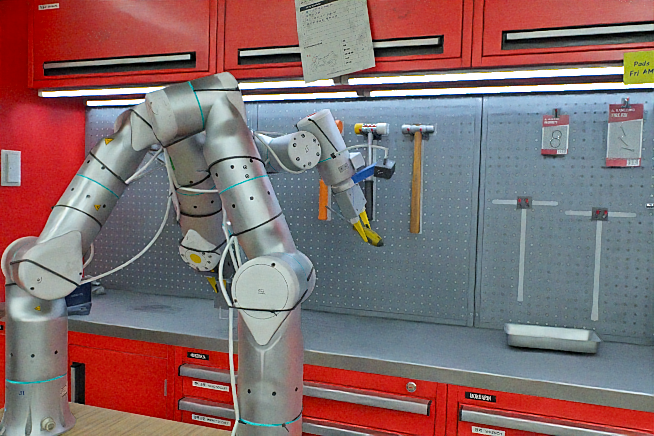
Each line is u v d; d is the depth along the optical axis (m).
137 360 1.695
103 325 1.729
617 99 1.641
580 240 1.687
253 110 2.043
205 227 1.367
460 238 1.807
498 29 1.490
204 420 1.621
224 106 1.175
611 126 1.629
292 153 1.515
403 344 1.578
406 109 1.853
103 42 1.929
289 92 1.956
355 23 1.605
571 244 1.696
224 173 1.145
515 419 1.299
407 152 1.856
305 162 1.535
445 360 1.437
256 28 1.730
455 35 1.529
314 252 1.980
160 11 1.846
